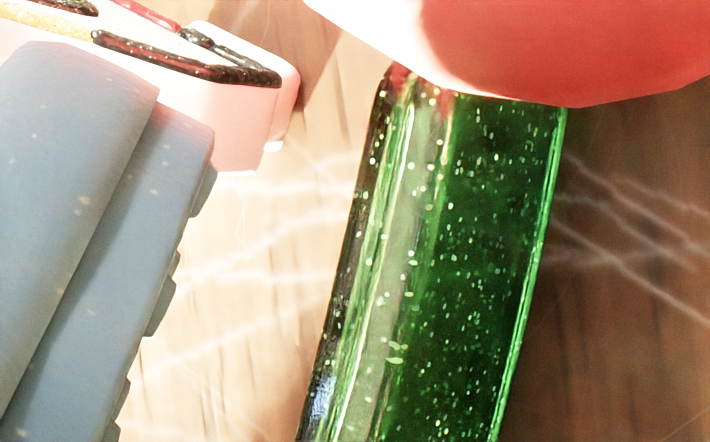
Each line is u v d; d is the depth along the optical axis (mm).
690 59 69
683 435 109
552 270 126
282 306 153
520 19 67
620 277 119
